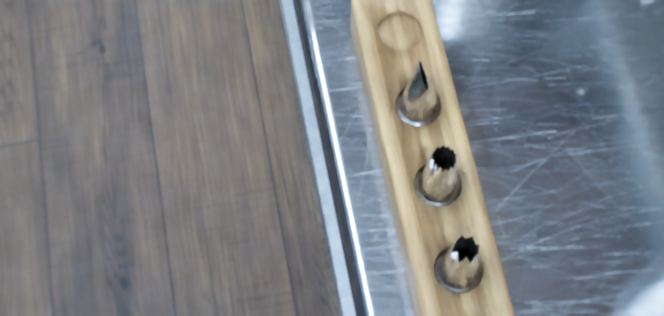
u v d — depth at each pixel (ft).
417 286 2.018
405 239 2.064
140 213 5.456
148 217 5.448
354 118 2.300
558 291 2.145
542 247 2.184
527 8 2.420
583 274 2.161
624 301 2.138
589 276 2.159
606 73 2.353
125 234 5.408
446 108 2.165
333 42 2.378
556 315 2.125
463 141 2.135
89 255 5.360
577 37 2.390
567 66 2.359
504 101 2.321
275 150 5.611
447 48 2.375
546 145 2.279
